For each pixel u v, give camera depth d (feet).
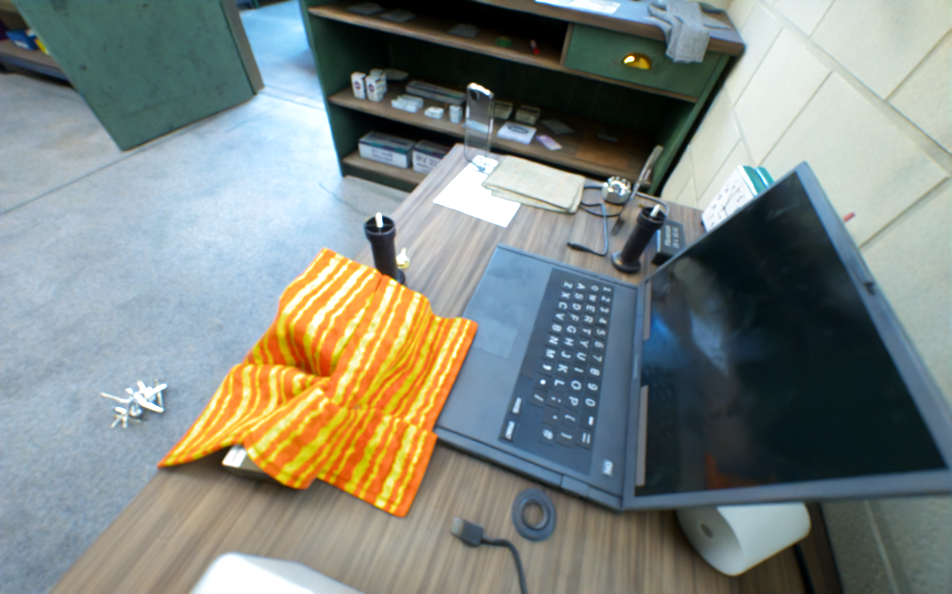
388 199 6.179
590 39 3.831
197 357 3.916
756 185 1.837
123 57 5.786
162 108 6.537
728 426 0.905
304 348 1.181
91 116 6.915
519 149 5.014
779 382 0.845
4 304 4.088
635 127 5.882
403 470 1.121
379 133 6.444
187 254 4.874
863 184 1.511
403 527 1.052
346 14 4.597
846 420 0.686
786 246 1.039
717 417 0.947
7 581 2.622
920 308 1.128
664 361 1.261
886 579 0.981
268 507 1.049
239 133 7.085
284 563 0.813
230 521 1.018
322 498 1.078
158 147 6.470
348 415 1.049
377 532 1.037
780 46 2.738
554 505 1.133
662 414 1.135
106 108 5.815
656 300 1.516
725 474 0.846
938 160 1.241
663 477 1.003
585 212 2.228
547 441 1.207
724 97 3.606
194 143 6.680
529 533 1.061
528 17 5.291
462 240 1.928
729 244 1.275
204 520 1.013
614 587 1.012
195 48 6.687
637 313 1.604
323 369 1.193
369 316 1.217
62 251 4.679
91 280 4.430
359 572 0.974
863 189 1.502
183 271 4.675
